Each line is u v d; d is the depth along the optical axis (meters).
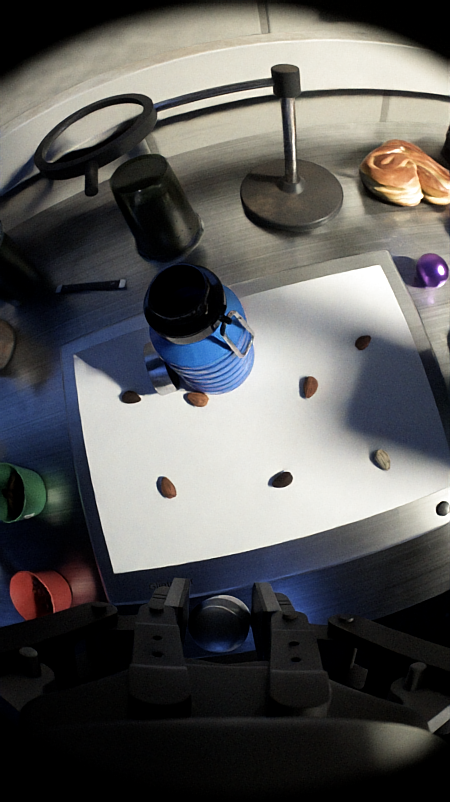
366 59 0.294
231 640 0.119
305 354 0.379
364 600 0.340
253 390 0.378
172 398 0.388
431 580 0.332
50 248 0.488
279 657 0.072
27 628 0.073
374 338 0.372
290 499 0.352
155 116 0.263
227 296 0.290
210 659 0.658
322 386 0.370
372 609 0.336
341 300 0.385
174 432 0.381
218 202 0.460
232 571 0.346
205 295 0.241
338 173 0.448
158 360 0.339
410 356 0.363
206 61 0.291
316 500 0.349
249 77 0.329
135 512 0.369
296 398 0.371
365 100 0.421
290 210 0.420
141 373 0.398
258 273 0.428
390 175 0.387
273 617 0.107
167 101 0.257
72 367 0.414
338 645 0.096
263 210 0.427
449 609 1.068
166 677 0.056
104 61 0.279
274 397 0.374
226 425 0.375
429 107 0.420
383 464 0.340
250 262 0.433
